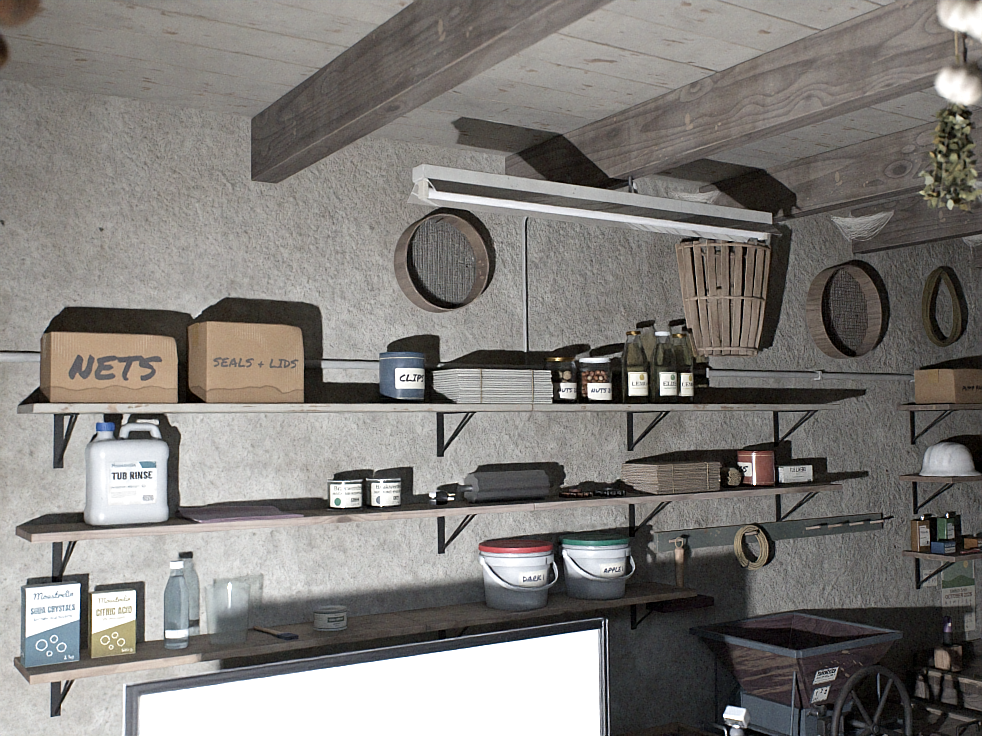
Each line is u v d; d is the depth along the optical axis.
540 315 3.507
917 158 3.150
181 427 2.840
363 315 3.153
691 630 3.700
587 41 2.427
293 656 2.976
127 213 2.793
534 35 1.896
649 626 3.690
